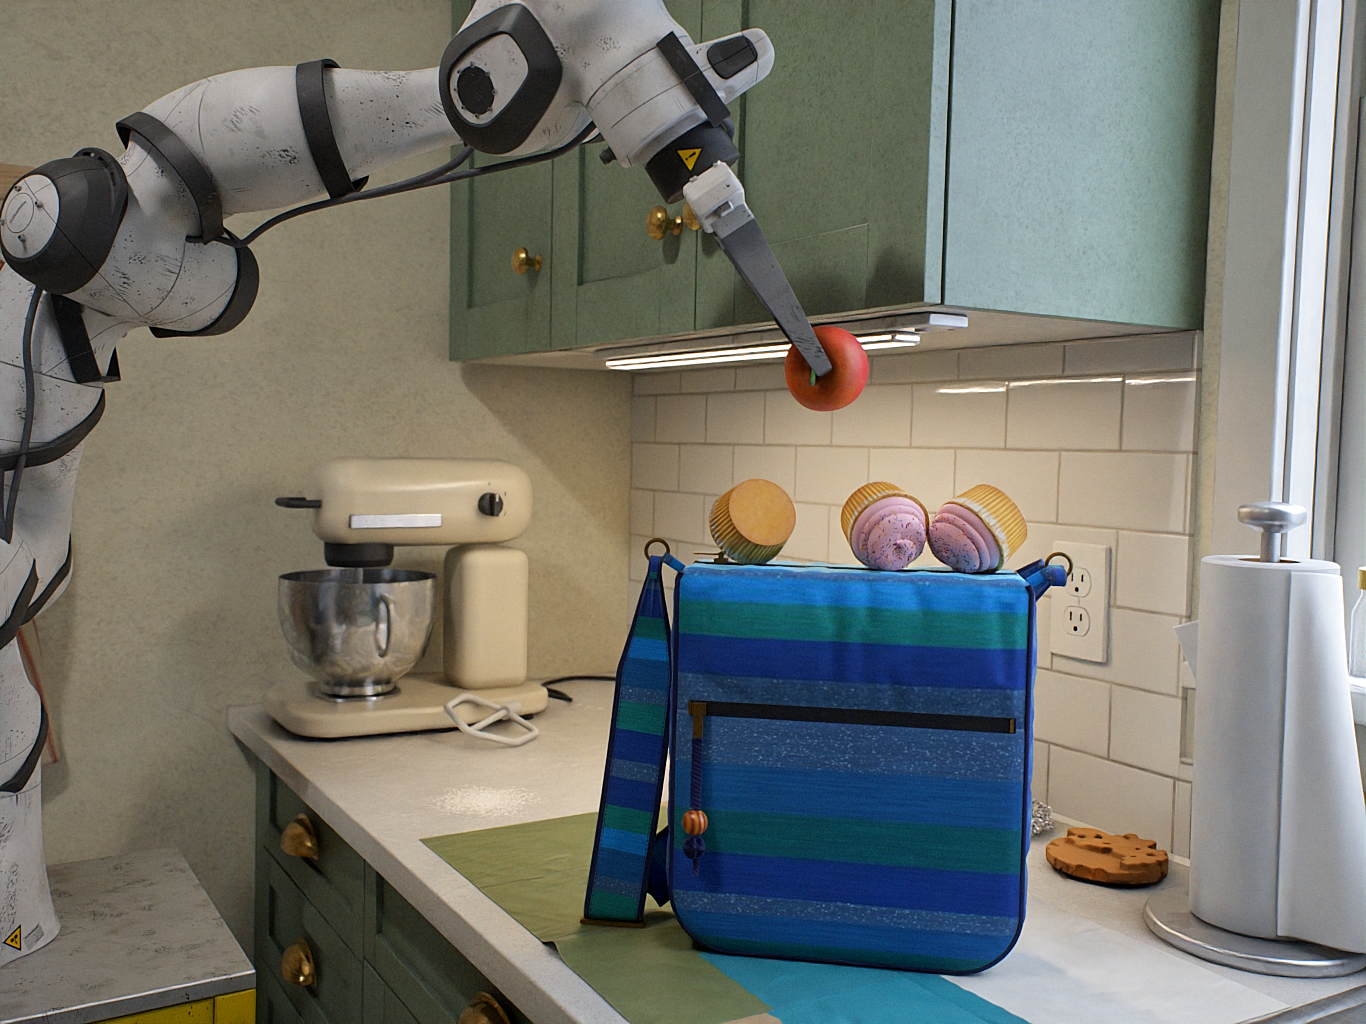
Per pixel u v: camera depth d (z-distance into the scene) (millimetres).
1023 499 1319
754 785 908
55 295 1079
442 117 1040
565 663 2010
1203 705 977
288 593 1579
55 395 1096
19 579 1110
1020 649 873
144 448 1669
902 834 893
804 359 892
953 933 891
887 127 1007
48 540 1161
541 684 1900
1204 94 1124
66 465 1127
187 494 1700
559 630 2001
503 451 1933
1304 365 1074
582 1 842
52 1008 1024
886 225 1009
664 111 848
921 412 1451
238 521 1736
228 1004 1090
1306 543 1091
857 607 886
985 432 1365
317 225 1769
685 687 913
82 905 1244
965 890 888
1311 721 927
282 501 1583
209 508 1716
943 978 891
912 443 1465
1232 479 1101
